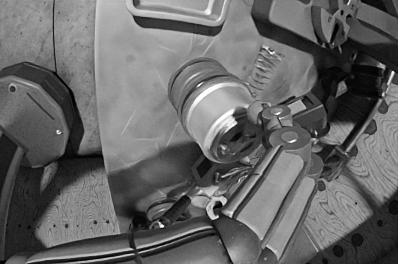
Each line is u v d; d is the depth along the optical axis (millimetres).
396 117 280
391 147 298
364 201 366
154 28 189
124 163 309
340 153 417
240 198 50
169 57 219
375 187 338
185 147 334
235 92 175
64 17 668
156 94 247
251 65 265
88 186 1079
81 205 965
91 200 1010
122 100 235
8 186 557
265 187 53
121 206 392
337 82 279
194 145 339
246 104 159
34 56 715
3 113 601
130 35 185
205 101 178
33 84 610
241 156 194
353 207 398
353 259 356
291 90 331
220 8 176
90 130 1142
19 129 689
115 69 205
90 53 843
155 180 368
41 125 733
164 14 161
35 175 1008
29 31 620
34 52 702
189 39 211
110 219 952
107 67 200
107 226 914
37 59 733
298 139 62
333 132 472
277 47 257
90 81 941
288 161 58
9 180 577
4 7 447
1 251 351
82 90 955
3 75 541
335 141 466
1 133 622
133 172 332
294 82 319
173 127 295
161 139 303
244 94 176
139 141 290
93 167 1204
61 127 785
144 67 216
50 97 685
